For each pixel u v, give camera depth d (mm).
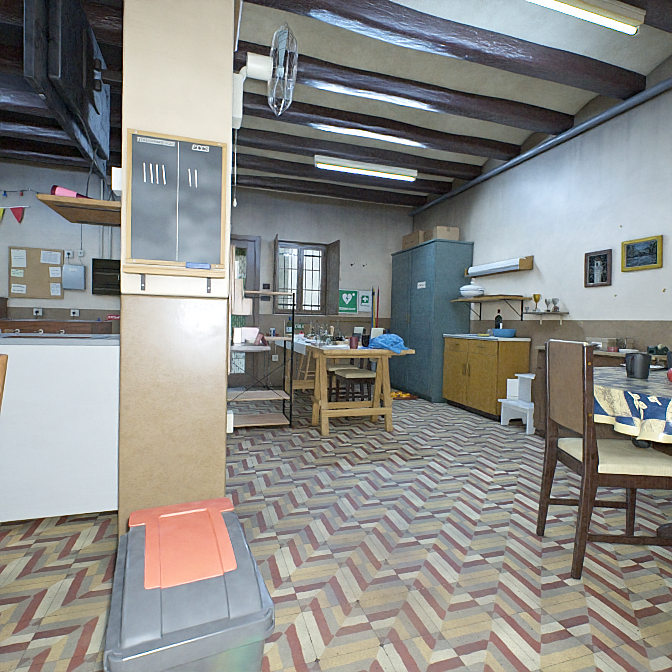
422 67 3139
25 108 3578
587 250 3570
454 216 5494
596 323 3477
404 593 1460
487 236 4843
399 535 1860
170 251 1574
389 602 1412
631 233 3203
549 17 2620
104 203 1516
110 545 1719
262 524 1928
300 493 2285
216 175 1616
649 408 1328
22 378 1813
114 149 4404
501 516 2070
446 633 1277
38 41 1236
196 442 1635
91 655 1160
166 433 1599
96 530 1836
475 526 1960
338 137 4340
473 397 4395
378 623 1312
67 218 1731
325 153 4385
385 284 6488
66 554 1647
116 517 1960
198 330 1622
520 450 3181
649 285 3067
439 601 1423
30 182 5004
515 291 4392
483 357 4252
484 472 2684
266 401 4850
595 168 3509
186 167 1581
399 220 6523
